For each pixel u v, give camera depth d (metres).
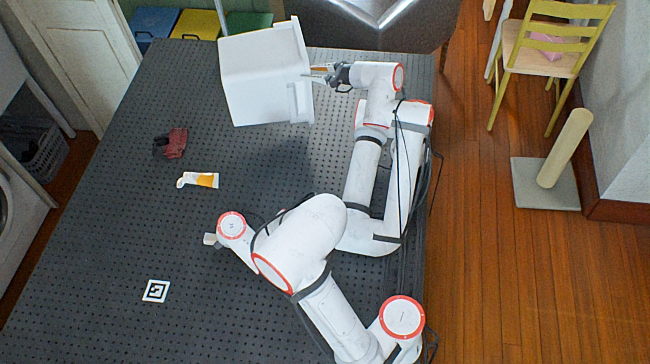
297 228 0.996
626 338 2.167
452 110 2.949
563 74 2.455
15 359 1.483
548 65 2.488
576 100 2.768
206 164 1.862
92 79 2.377
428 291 2.326
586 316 2.228
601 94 2.479
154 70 2.163
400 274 1.562
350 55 2.161
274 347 1.469
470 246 2.447
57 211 2.673
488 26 3.356
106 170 1.867
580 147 2.631
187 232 1.701
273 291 1.567
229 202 1.762
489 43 3.261
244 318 1.534
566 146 2.298
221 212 1.740
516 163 2.677
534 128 2.845
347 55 2.162
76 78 2.384
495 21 3.381
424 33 2.571
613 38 2.406
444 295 2.312
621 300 2.262
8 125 2.855
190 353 1.470
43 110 2.887
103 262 1.651
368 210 1.556
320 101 2.016
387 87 1.388
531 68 2.482
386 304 1.280
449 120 2.907
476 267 2.383
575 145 2.289
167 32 2.694
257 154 1.878
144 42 2.661
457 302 2.291
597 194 2.384
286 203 1.758
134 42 2.209
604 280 2.319
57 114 2.775
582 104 2.705
